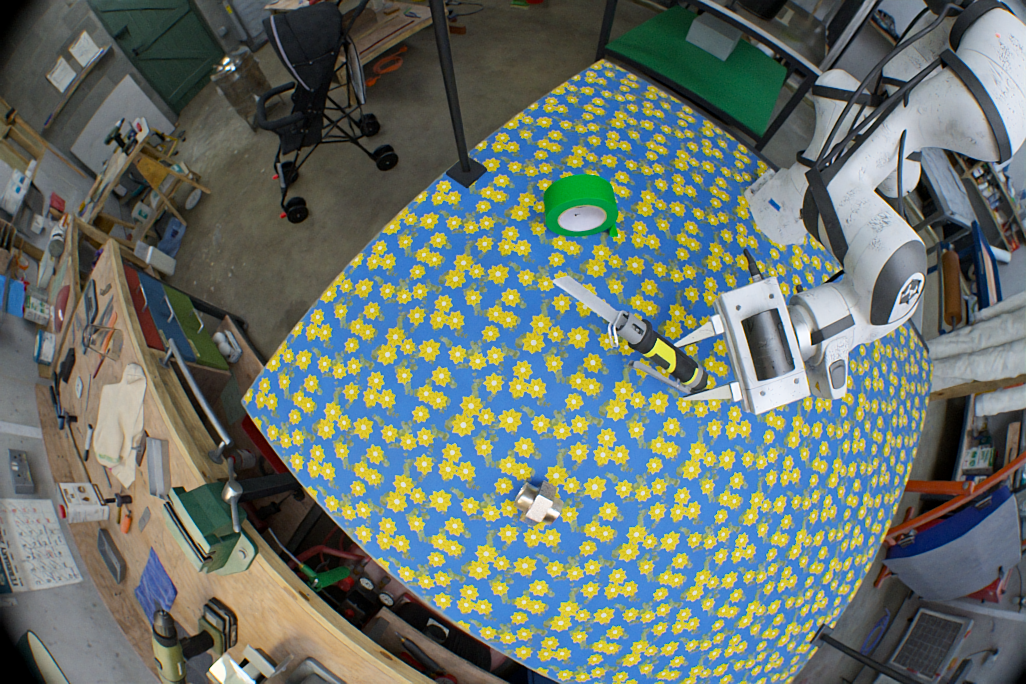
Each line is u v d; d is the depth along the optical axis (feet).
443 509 1.640
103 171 2.826
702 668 1.346
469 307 1.917
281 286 4.866
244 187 5.409
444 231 2.034
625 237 2.056
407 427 1.743
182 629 1.041
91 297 1.696
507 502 1.662
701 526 1.630
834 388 0.915
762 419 1.790
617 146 2.251
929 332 5.056
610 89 2.430
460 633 2.590
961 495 1.482
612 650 1.420
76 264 1.971
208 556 1.008
